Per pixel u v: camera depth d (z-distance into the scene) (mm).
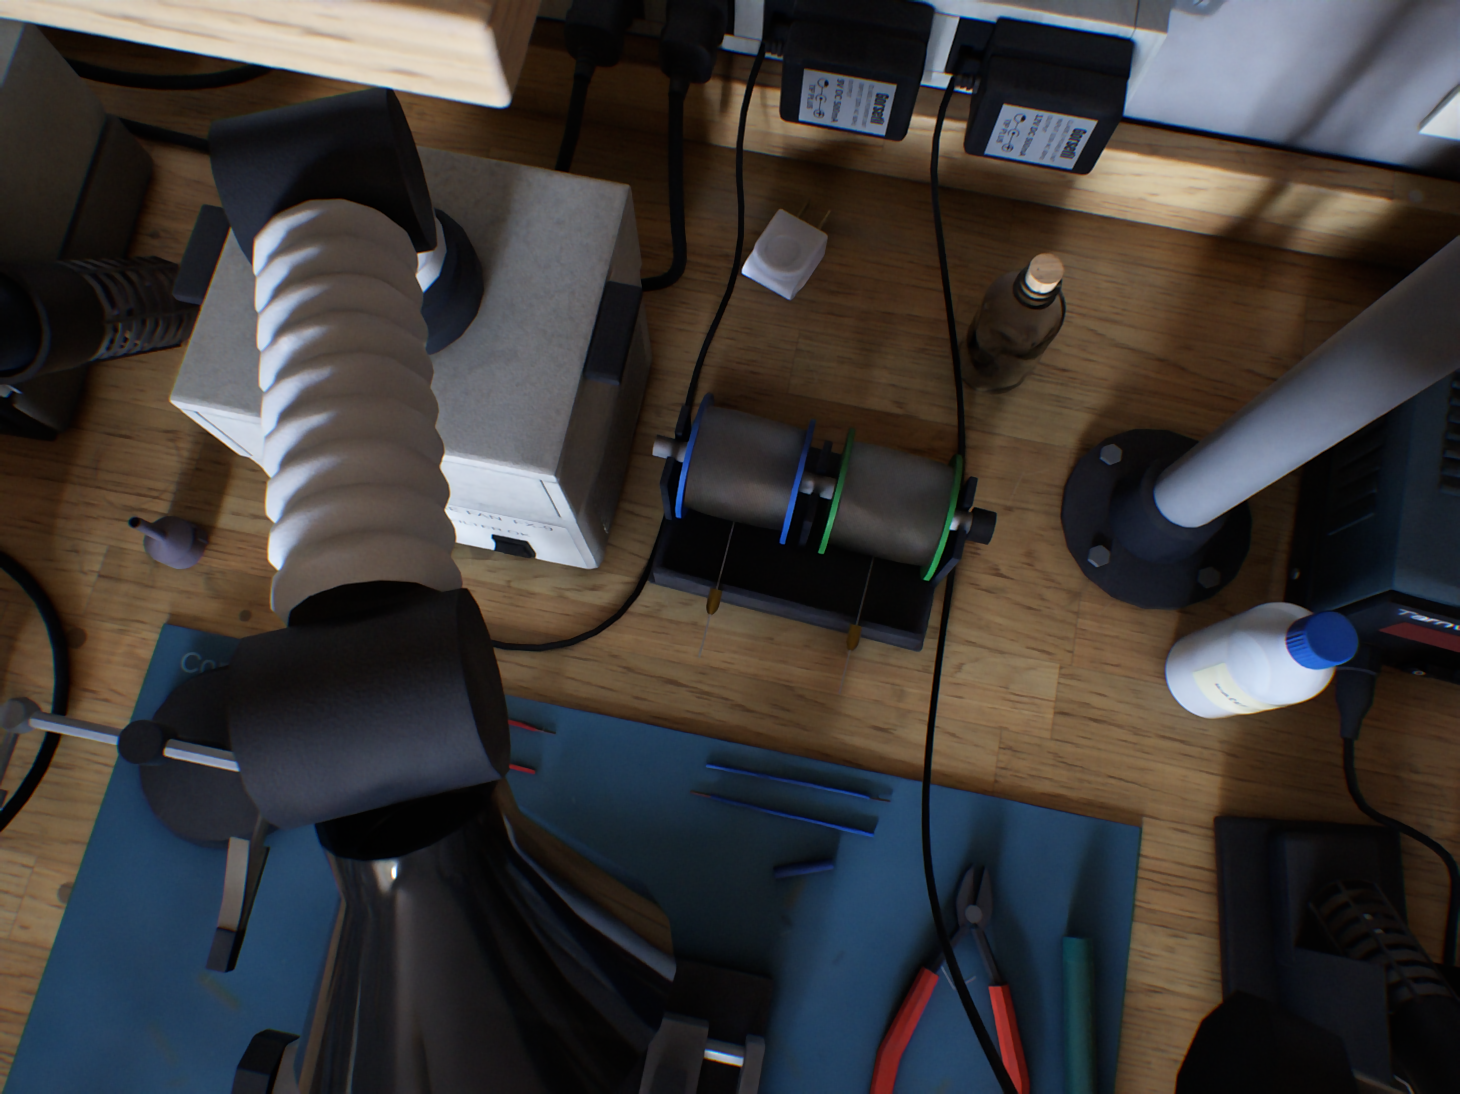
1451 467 448
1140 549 524
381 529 248
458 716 225
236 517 543
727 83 546
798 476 461
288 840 501
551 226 408
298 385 261
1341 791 511
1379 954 422
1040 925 493
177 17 155
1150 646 528
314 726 223
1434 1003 396
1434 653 483
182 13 154
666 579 512
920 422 557
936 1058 479
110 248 558
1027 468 551
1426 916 497
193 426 555
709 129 585
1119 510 525
